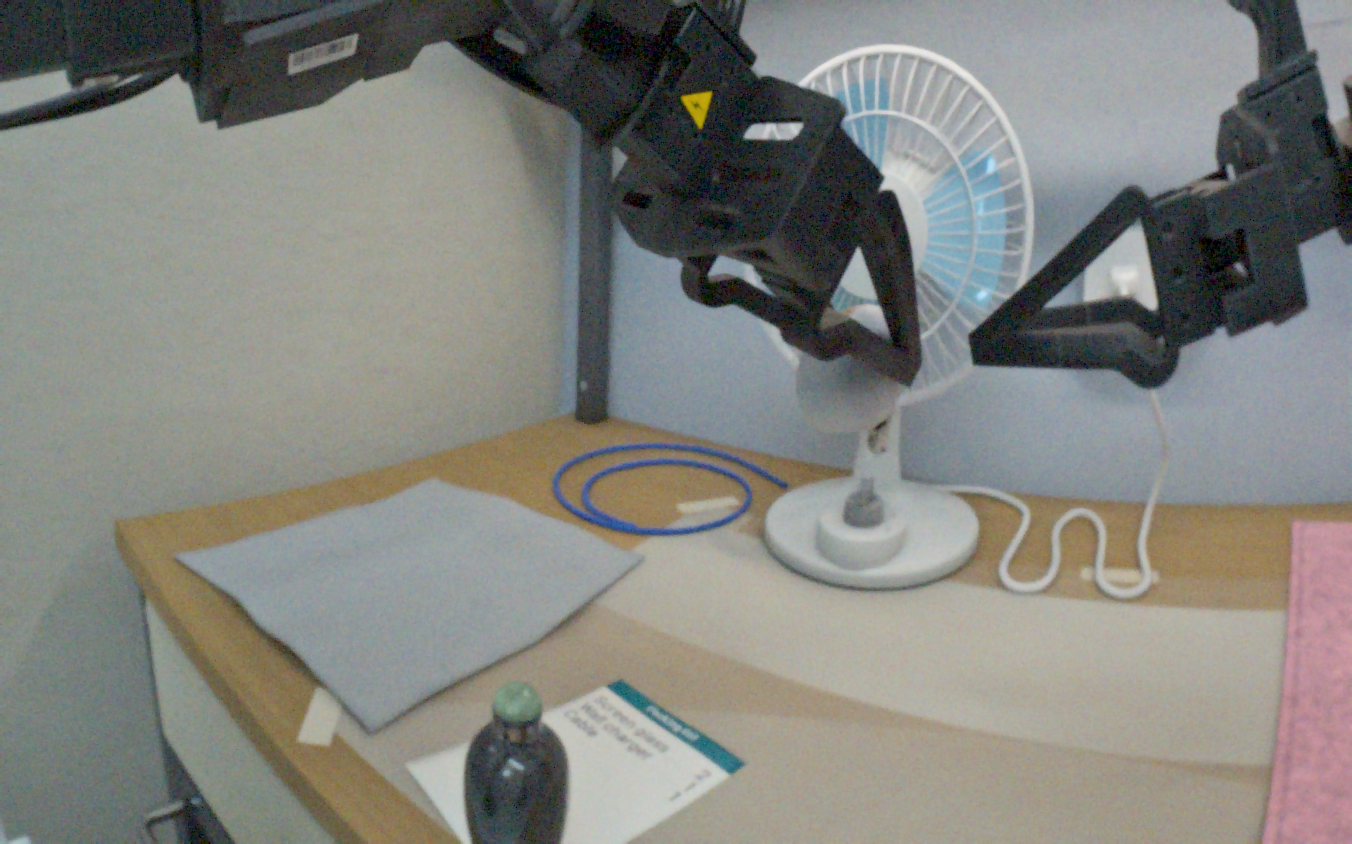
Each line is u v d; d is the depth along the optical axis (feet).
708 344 2.750
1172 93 1.754
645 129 0.861
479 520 1.964
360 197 2.549
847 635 1.365
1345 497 1.173
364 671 1.246
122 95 0.752
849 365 0.885
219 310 2.126
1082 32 1.969
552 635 1.452
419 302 2.691
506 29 0.968
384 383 2.543
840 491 1.849
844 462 2.320
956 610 1.373
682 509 2.097
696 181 0.870
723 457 2.490
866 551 1.553
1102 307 0.799
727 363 2.685
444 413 2.724
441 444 2.698
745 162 0.814
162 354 1.971
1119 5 1.893
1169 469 1.587
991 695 1.057
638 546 1.874
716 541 1.880
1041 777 0.810
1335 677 0.659
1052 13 2.041
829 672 1.246
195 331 2.059
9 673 1.436
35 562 1.575
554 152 3.276
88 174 1.869
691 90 0.879
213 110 0.758
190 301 2.059
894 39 2.402
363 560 1.688
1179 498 1.546
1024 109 2.076
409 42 0.815
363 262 2.533
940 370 2.149
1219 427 1.505
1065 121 1.980
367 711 1.139
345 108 2.535
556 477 2.311
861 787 0.910
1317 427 1.287
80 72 0.544
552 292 3.204
